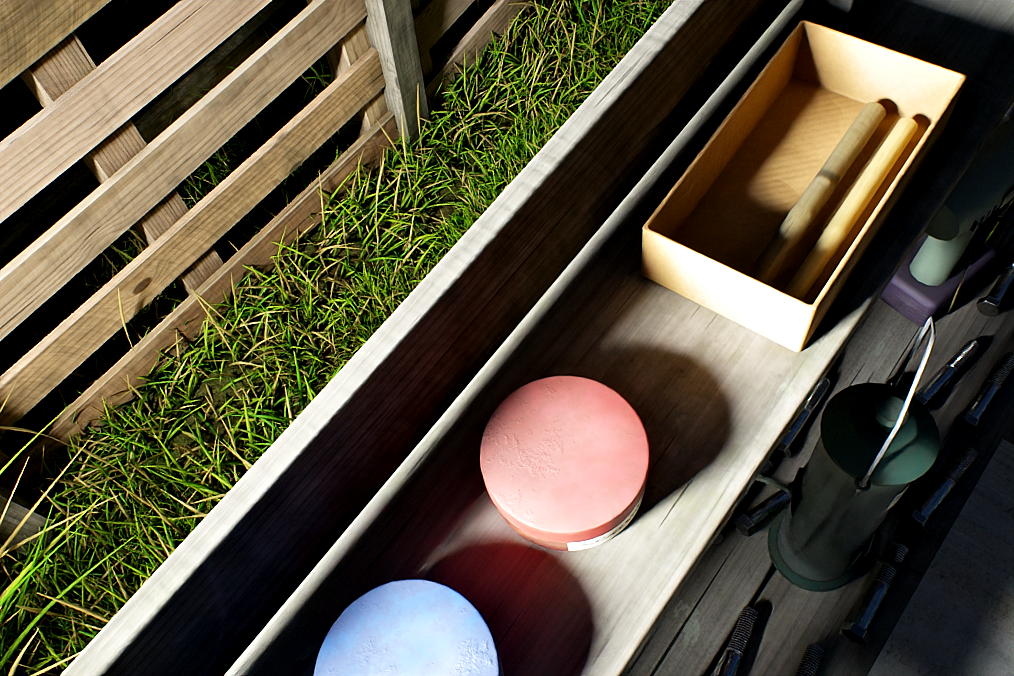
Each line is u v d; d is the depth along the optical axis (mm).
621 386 562
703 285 564
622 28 2320
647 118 571
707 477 527
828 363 554
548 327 589
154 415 1983
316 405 446
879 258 585
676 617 841
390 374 466
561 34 2395
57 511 1879
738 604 840
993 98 636
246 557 442
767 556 858
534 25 2368
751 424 539
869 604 811
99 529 1776
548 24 2397
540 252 541
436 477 547
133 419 1907
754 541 866
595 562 510
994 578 825
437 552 524
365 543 532
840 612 826
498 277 512
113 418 1961
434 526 532
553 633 494
